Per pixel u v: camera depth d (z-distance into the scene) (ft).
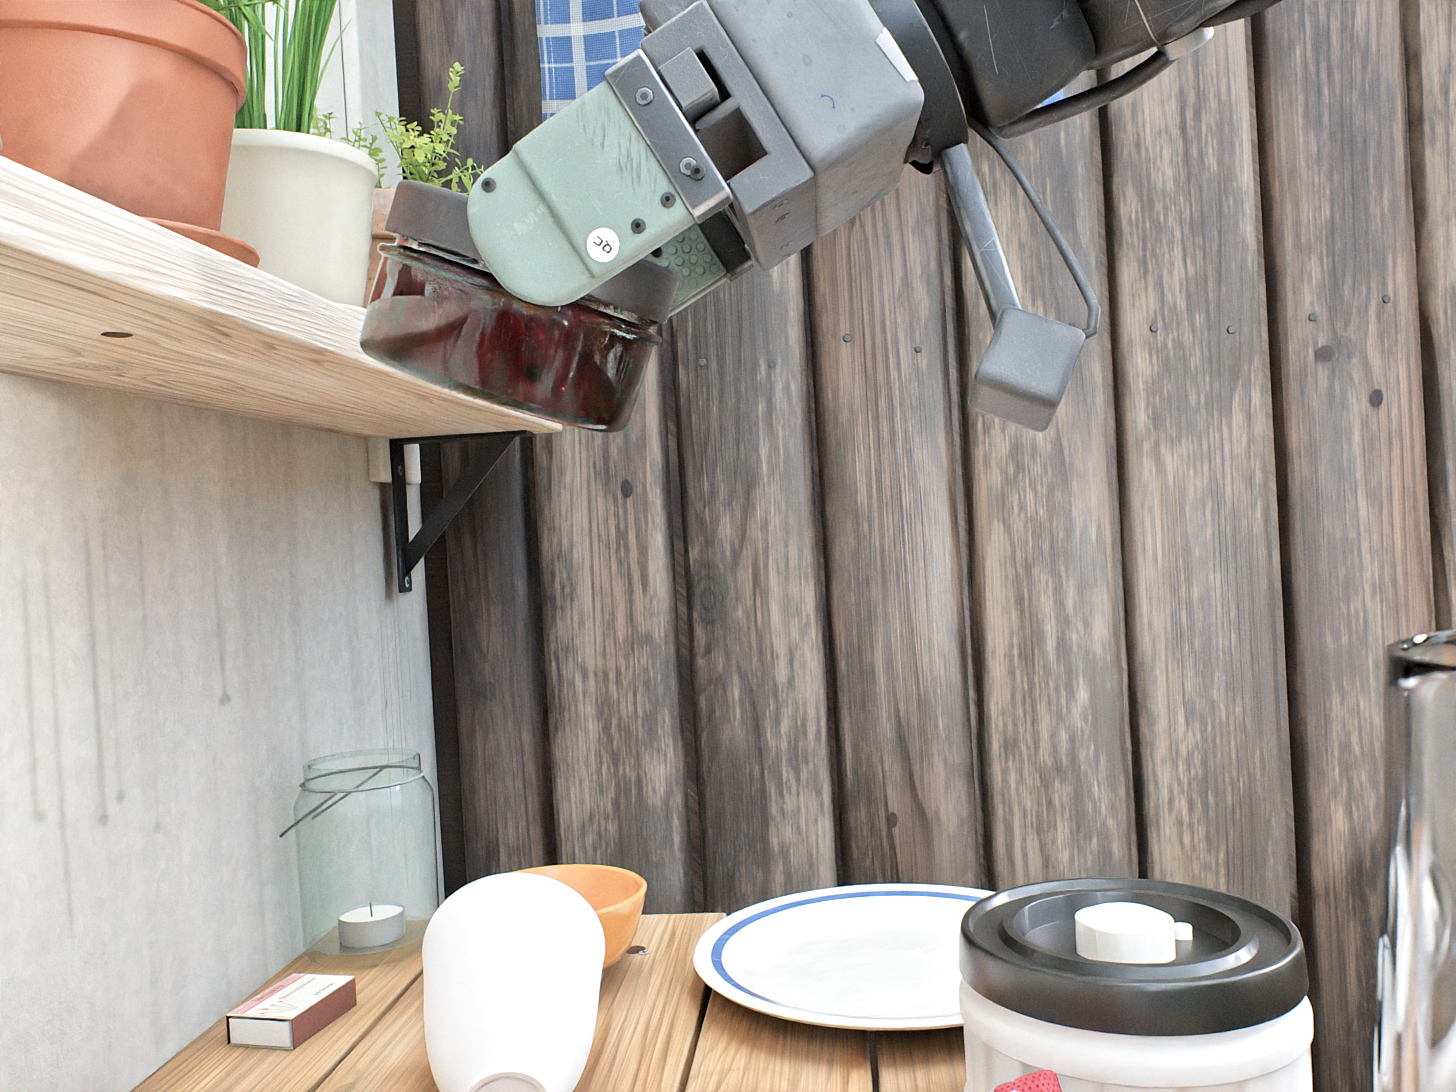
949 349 2.979
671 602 3.014
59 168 1.388
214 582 2.072
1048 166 2.886
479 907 1.667
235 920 2.078
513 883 1.702
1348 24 2.815
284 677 2.311
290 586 2.358
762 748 2.969
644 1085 1.672
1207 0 1.042
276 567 2.304
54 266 1.035
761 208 1.002
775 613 2.964
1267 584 2.869
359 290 2.016
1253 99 2.902
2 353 1.431
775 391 2.958
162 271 1.178
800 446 2.966
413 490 3.079
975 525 2.938
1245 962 1.344
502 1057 1.472
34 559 1.611
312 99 1.973
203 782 2.000
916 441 2.928
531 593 3.059
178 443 1.983
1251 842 2.867
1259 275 2.907
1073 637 2.896
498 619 3.028
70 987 1.635
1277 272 2.863
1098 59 1.107
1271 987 1.289
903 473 2.930
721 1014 1.902
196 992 1.943
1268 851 2.870
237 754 2.117
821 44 0.985
